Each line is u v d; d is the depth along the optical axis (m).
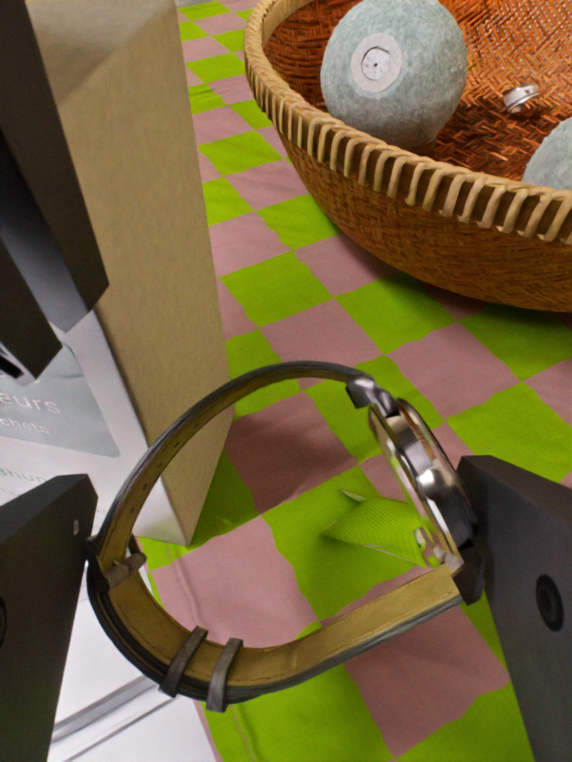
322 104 0.348
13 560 0.085
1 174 0.069
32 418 0.141
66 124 0.083
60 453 0.153
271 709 0.159
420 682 0.163
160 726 0.157
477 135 0.361
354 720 0.157
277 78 0.226
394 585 0.180
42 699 0.093
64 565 0.105
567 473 0.206
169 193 0.125
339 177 0.218
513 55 0.383
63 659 0.103
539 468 0.207
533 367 0.238
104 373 0.118
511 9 0.373
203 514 0.197
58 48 0.096
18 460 0.163
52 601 0.099
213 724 0.157
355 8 0.291
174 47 0.116
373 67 0.282
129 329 0.116
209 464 0.197
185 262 0.142
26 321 0.073
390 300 0.265
